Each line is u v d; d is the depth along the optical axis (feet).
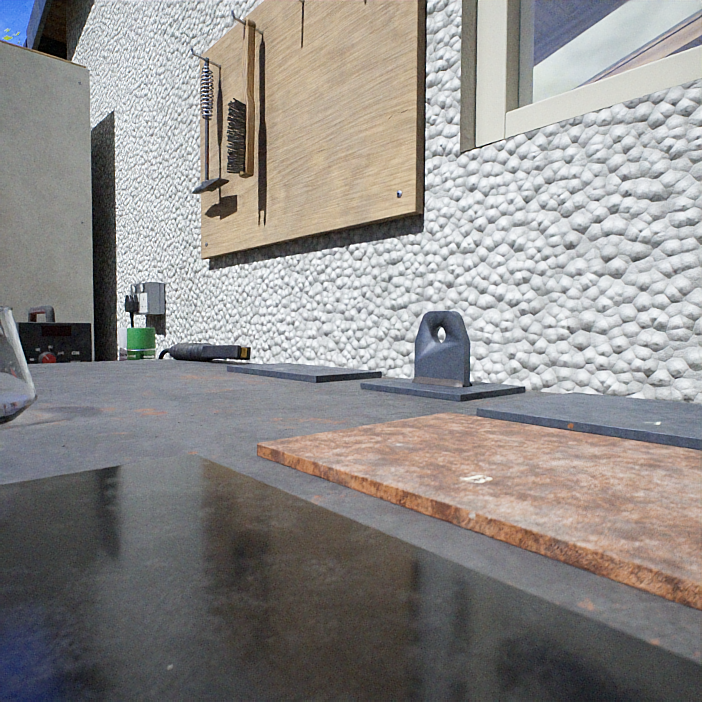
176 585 0.347
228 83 3.593
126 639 0.286
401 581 0.354
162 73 4.594
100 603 0.324
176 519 0.467
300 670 0.261
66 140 5.262
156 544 0.413
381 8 2.482
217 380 1.927
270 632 0.294
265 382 1.863
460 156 2.242
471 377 2.224
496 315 2.127
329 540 0.422
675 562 0.385
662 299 1.671
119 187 5.504
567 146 1.886
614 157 1.765
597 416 1.039
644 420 0.995
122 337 4.269
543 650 0.278
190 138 4.199
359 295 2.749
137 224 5.140
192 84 4.152
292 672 0.260
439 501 0.523
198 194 4.122
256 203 3.361
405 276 2.499
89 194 5.420
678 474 0.621
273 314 3.364
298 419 1.102
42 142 5.124
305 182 2.964
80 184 5.361
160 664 0.265
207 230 3.882
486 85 2.243
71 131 5.289
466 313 2.237
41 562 0.380
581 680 0.255
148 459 0.759
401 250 2.515
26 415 1.136
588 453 0.725
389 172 2.470
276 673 0.259
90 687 0.248
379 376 2.058
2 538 0.423
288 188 3.090
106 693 0.244
